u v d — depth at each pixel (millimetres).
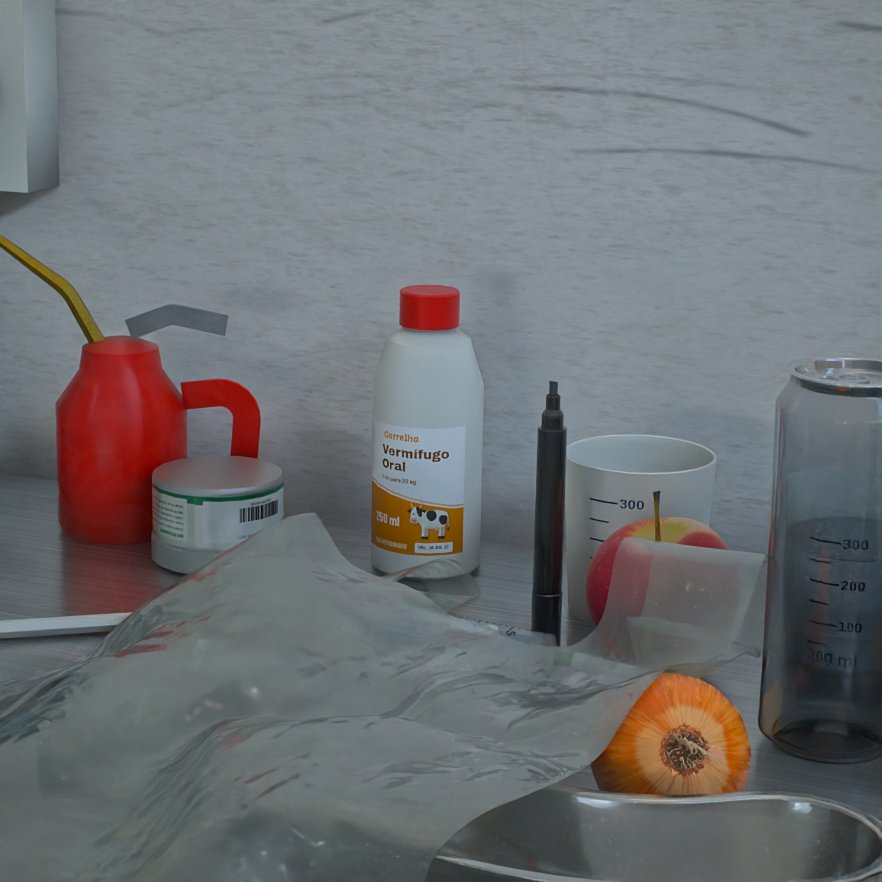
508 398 1326
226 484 1239
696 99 1241
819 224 1229
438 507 1230
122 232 1405
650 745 882
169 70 1366
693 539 1086
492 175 1298
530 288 1304
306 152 1342
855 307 1231
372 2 1304
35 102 1380
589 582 1097
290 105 1339
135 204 1397
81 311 1298
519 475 1334
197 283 1392
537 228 1295
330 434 1378
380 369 1232
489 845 884
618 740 895
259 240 1368
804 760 1005
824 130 1216
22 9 1356
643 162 1261
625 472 1145
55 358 1446
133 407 1282
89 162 1403
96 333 1301
